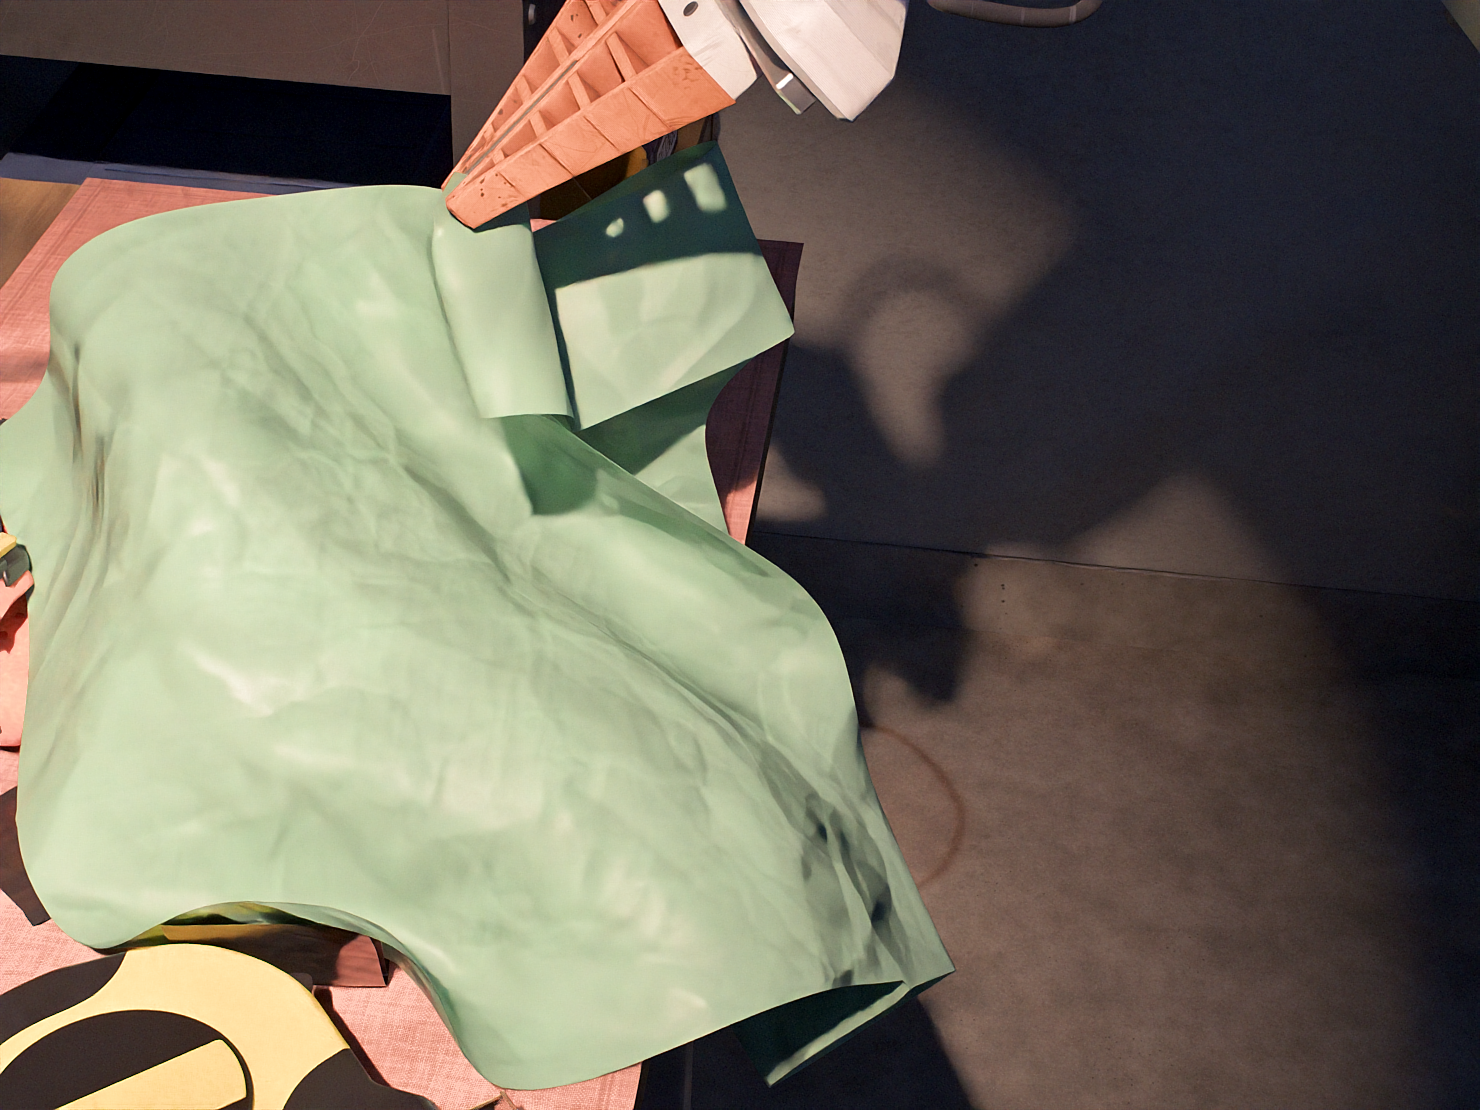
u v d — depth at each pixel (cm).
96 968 60.9
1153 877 201.2
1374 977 192.5
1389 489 214.8
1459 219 198.7
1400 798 210.9
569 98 59.1
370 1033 64.2
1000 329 209.9
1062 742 215.5
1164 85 194.8
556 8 114.3
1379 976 192.6
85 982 60.5
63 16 107.6
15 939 66.6
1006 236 204.5
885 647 226.3
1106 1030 186.4
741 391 92.6
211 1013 59.7
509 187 59.4
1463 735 218.6
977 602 227.1
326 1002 65.1
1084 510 220.1
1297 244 201.7
